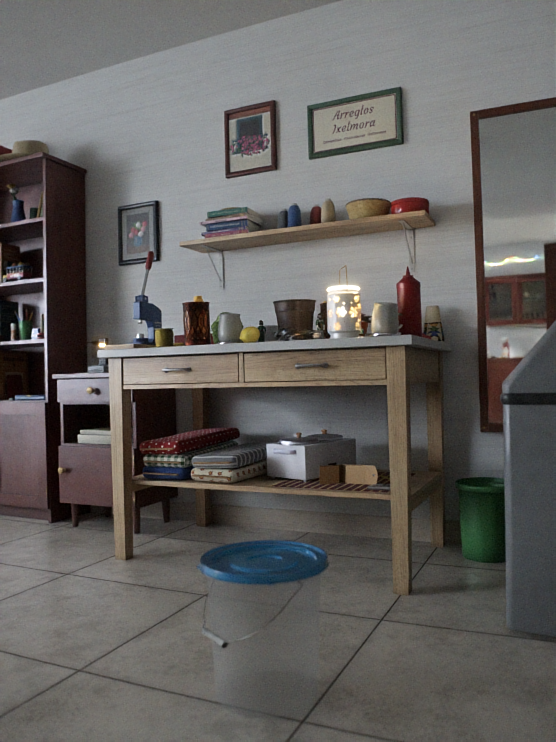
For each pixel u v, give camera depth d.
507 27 2.439
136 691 1.361
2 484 3.156
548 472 1.564
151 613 1.831
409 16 2.603
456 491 2.524
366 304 2.682
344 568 2.231
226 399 2.964
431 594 1.937
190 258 3.049
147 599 1.951
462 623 1.699
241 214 2.734
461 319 2.517
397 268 2.626
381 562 2.291
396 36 2.626
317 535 2.711
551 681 1.352
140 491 2.785
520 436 1.599
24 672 1.454
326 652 1.544
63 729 1.207
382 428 2.652
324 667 1.462
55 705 1.301
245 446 2.560
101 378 2.830
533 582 1.581
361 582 2.072
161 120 3.123
